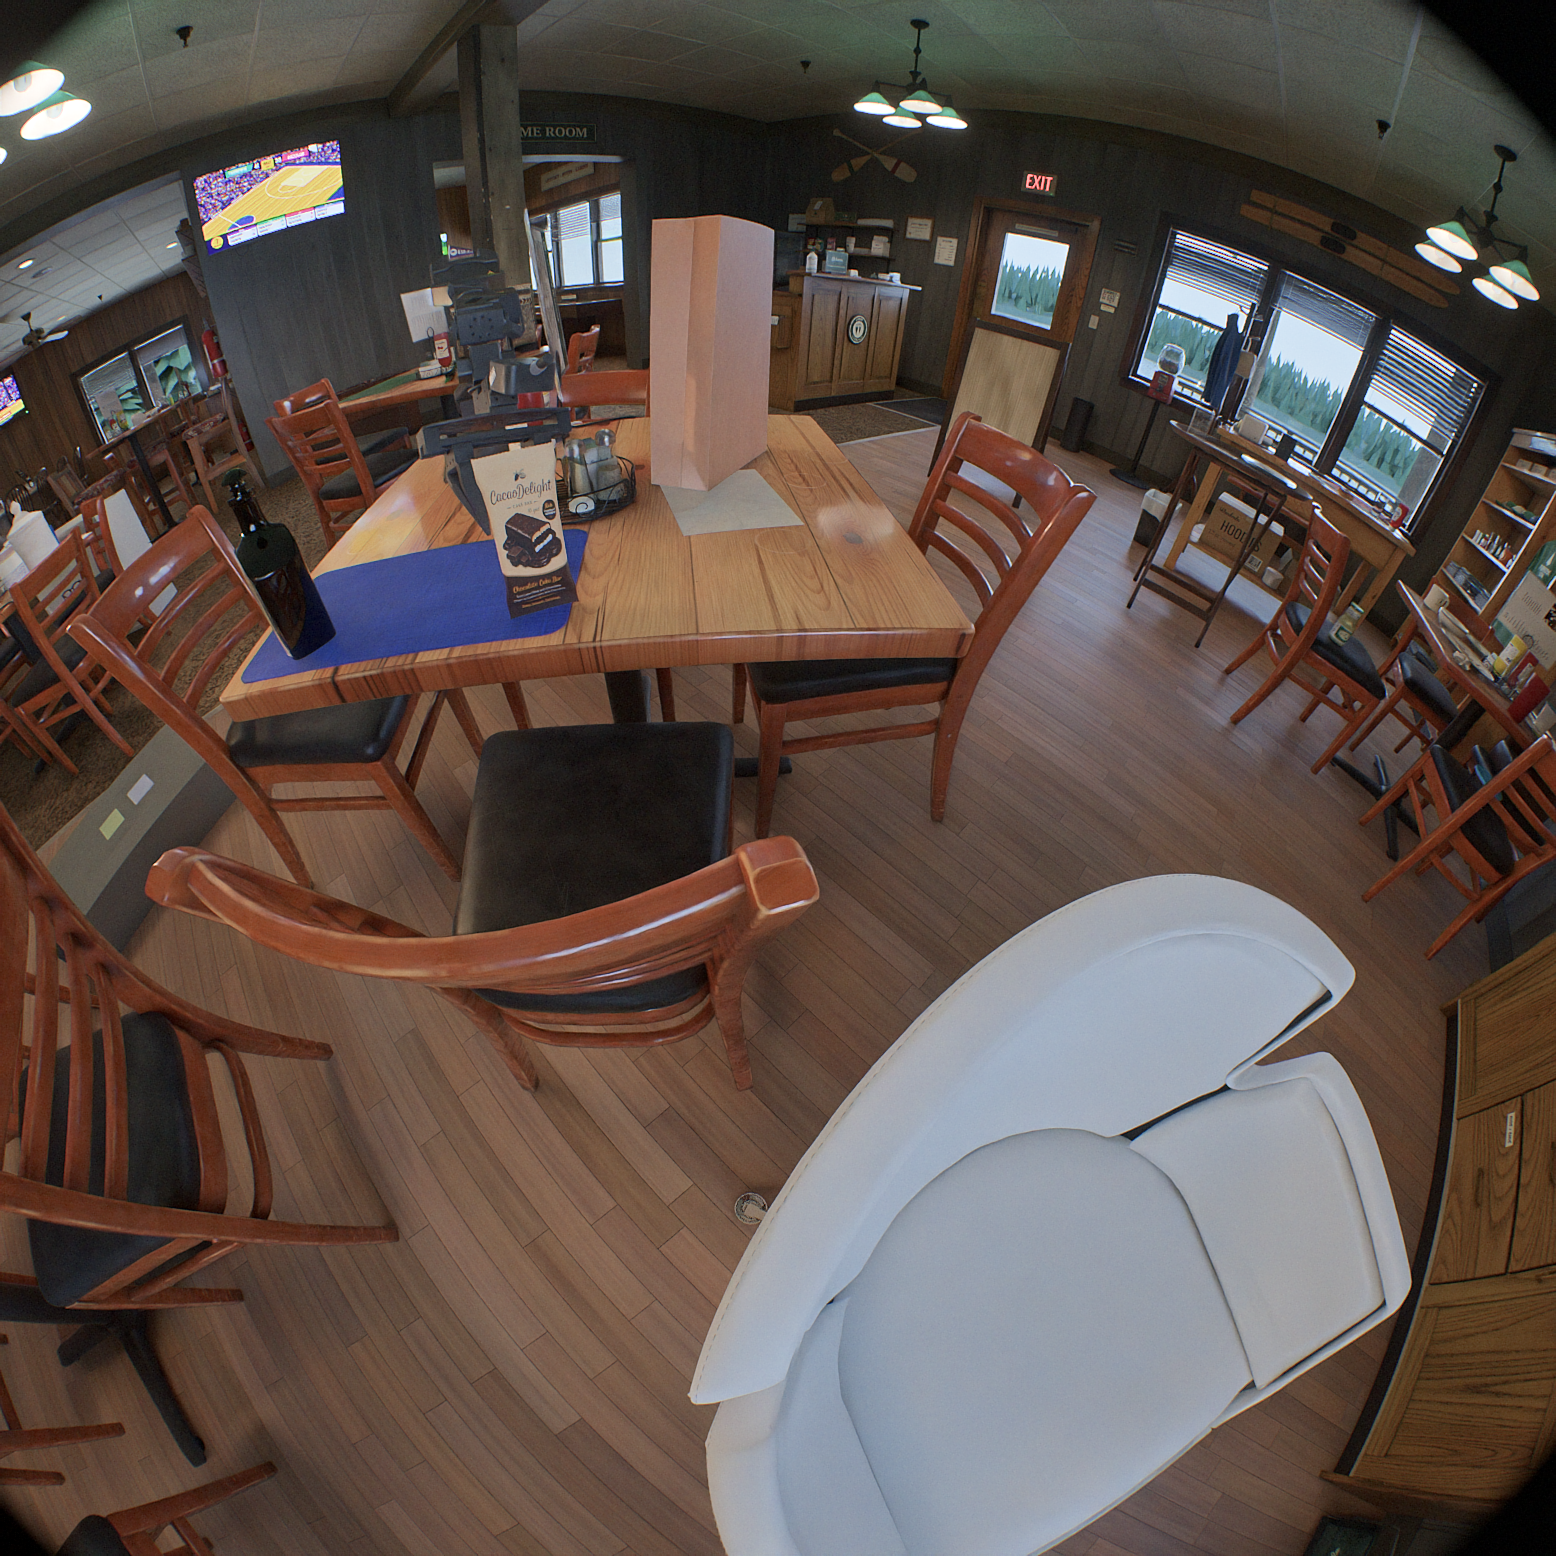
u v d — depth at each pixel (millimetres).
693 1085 944
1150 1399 269
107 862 910
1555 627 584
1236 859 1291
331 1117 816
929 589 613
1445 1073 773
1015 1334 342
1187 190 1885
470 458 415
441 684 525
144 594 624
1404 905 1168
